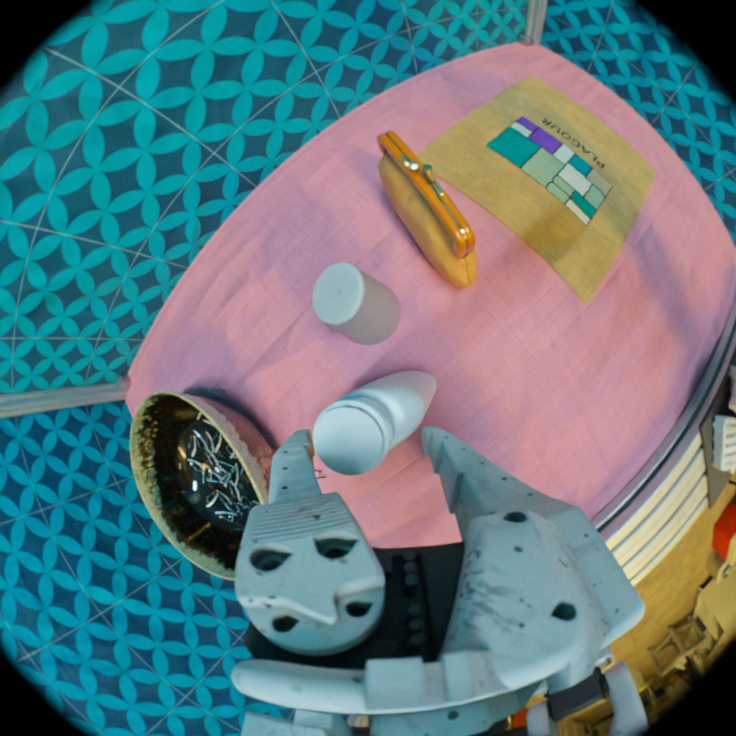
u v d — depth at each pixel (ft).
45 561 0.252
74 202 0.310
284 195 0.752
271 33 0.265
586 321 0.566
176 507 0.746
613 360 0.547
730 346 0.301
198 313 0.849
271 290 0.772
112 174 0.352
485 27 0.371
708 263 0.363
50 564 0.264
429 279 0.666
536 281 0.597
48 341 0.487
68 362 0.625
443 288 0.659
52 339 0.501
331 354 0.736
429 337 0.674
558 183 0.544
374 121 0.668
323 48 0.380
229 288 0.811
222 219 0.796
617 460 0.545
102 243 0.482
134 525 0.682
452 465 0.254
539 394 0.611
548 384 0.604
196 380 0.863
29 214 0.200
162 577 0.622
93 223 0.409
